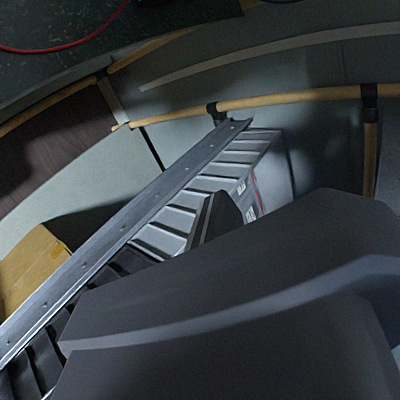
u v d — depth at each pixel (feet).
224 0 1.160
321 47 1.353
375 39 1.099
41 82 0.556
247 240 0.165
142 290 0.192
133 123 2.809
